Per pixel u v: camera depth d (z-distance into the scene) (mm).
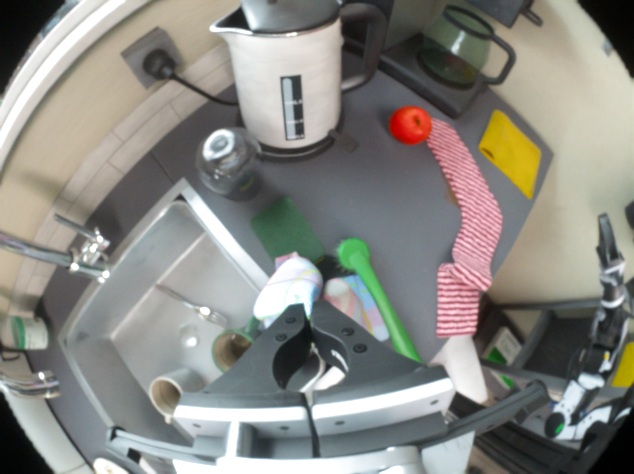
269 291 166
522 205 381
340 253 320
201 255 505
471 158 389
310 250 324
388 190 378
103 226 358
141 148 374
